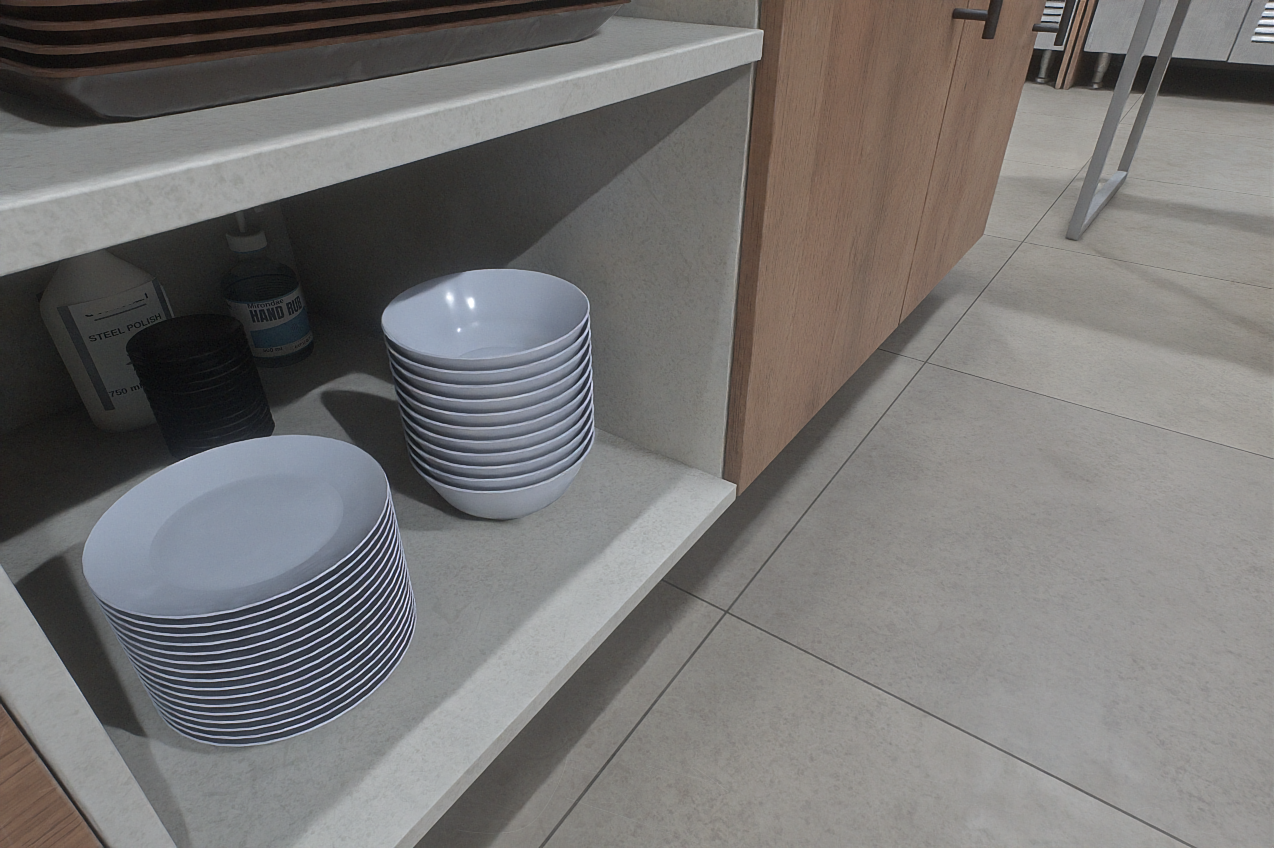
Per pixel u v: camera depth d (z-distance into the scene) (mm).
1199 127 2344
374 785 477
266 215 933
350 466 534
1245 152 2114
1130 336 1232
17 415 790
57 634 574
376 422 805
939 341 1216
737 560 808
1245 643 726
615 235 668
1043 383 1111
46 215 221
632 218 650
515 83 362
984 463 952
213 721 467
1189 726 653
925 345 1205
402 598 527
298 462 543
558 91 373
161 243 847
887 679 687
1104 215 1703
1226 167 1999
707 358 673
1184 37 2571
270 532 488
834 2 561
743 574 791
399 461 750
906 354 1180
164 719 494
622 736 638
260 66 307
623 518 683
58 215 223
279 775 483
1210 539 843
